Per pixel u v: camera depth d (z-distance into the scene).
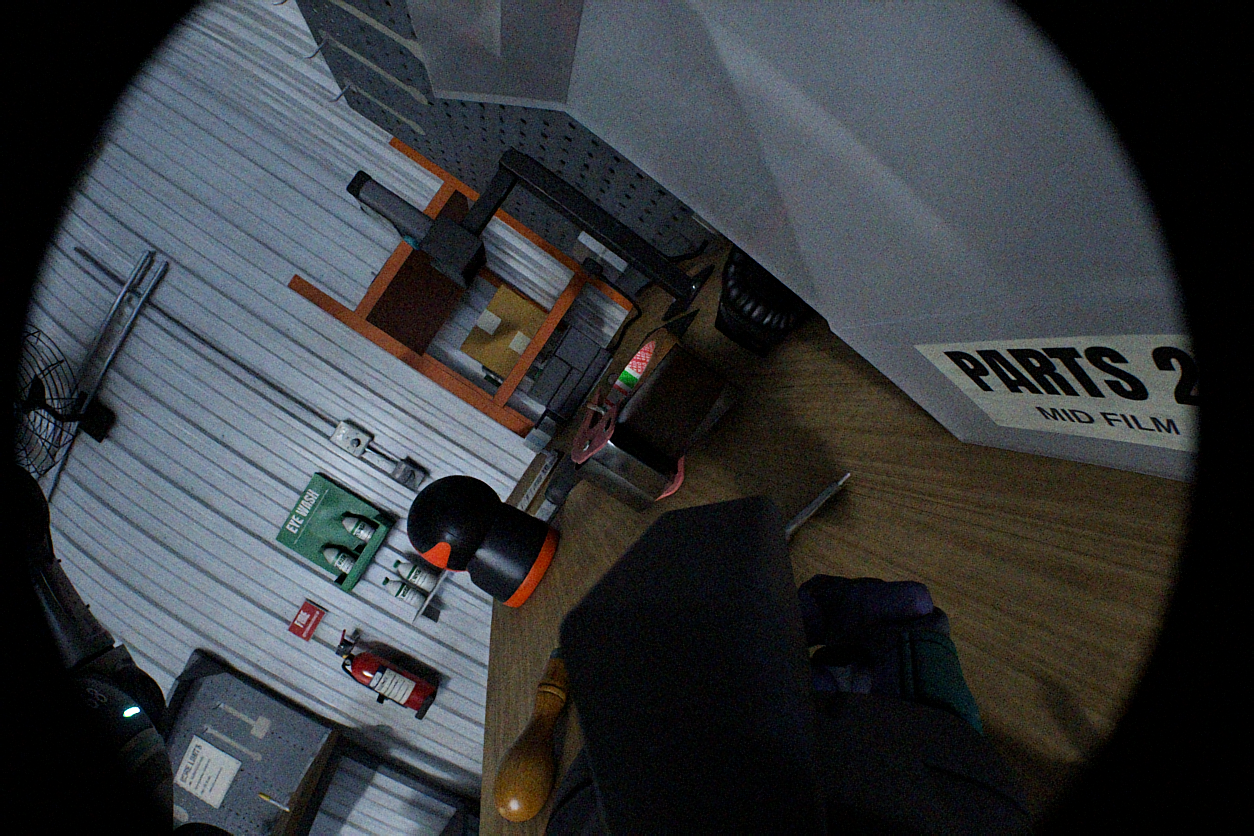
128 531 1.944
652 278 0.687
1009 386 0.108
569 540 0.503
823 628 0.097
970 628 0.119
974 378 0.116
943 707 0.065
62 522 1.891
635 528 0.365
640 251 0.667
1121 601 0.090
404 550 2.194
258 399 2.026
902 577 0.147
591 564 0.403
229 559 2.054
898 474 0.173
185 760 1.994
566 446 0.873
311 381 2.075
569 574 0.439
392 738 2.222
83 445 1.895
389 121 1.037
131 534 1.964
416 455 2.181
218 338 1.997
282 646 2.109
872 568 0.160
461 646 2.264
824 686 0.097
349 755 2.119
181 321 1.956
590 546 0.433
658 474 0.333
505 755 0.251
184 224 1.931
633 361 0.433
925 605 0.090
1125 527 0.097
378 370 2.130
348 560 2.060
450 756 2.284
